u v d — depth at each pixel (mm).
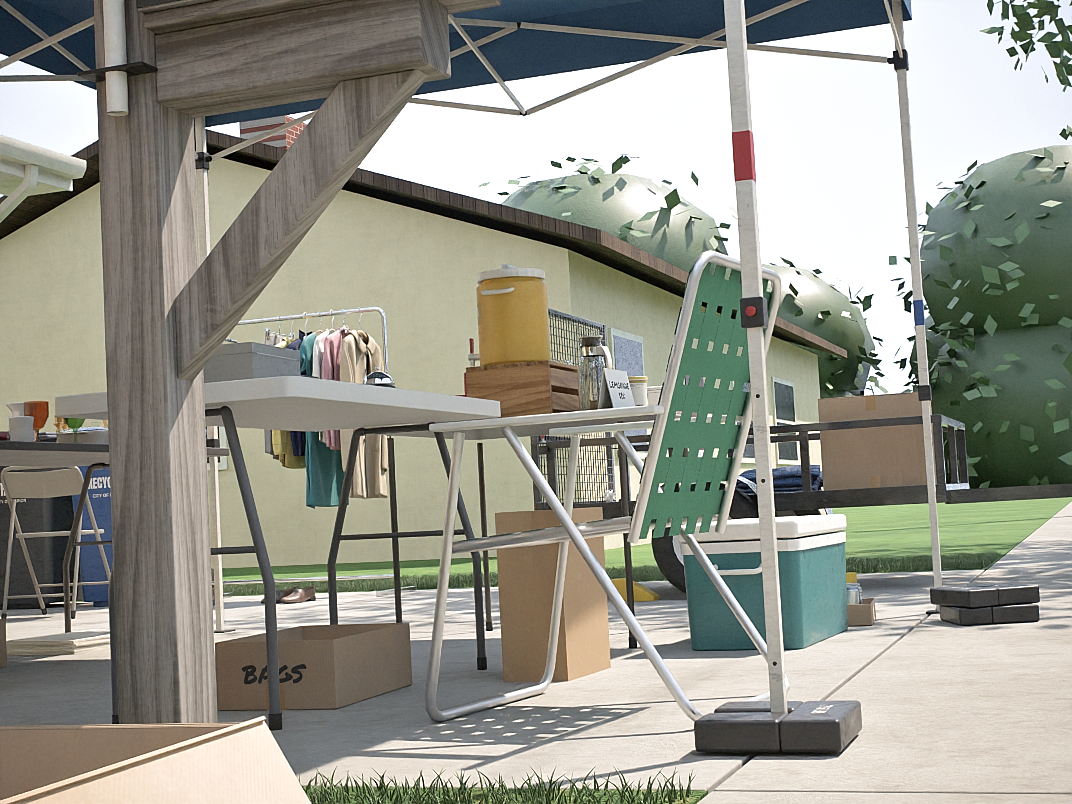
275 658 3316
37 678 4775
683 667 4110
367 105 1866
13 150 9778
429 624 6201
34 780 1439
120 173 1952
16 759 1445
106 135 1962
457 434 3230
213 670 1967
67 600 6312
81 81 5856
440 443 4398
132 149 1948
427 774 2643
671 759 2662
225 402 3331
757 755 2655
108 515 9013
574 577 4013
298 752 2972
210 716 1952
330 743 3068
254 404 3431
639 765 2619
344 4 1856
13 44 5493
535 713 3352
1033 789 2231
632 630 3031
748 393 3472
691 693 3552
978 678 3538
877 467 6871
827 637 4685
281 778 1345
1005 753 2540
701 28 5871
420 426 4426
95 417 3566
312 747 3027
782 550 4428
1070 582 6625
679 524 3312
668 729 3013
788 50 5697
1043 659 3841
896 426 6854
